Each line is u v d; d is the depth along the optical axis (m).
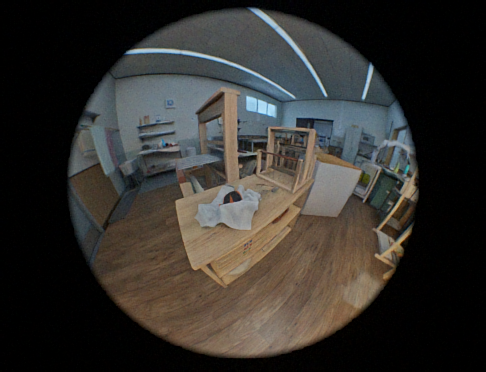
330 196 0.996
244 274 0.631
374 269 0.339
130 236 0.739
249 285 0.550
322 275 0.520
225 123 0.583
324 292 0.394
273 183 0.593
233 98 0.532
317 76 1.596
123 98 1.103
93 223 0.488
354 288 0.311
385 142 0.742
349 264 0.511
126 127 1.495
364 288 0.262
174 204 1.385
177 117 2.313
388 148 1.237
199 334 0.206
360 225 0.862
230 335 0.227
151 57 0.750
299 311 0.327
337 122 2.884
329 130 7.496
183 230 0.296
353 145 2.428
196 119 2.689
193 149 2.741
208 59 1.378
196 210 0.392
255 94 3.477
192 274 0.589
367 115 1.773
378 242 0.543
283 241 0.898
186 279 0.542
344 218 1.043
